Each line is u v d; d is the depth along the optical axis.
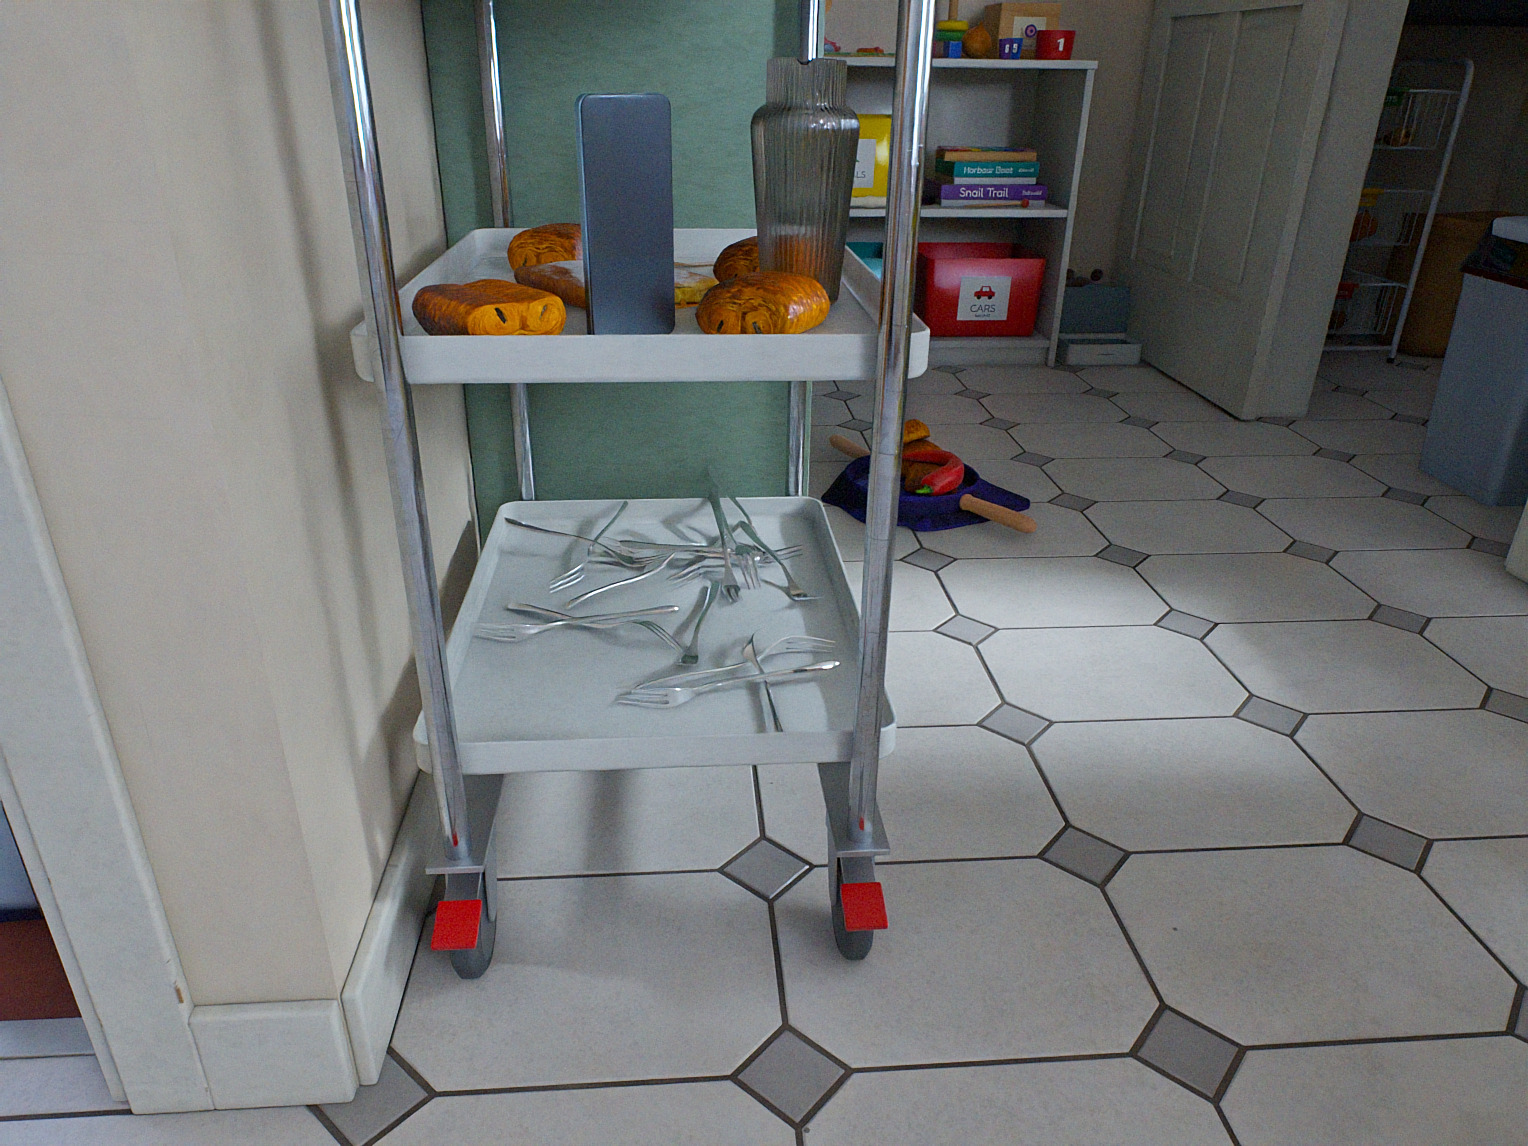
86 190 0.510
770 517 1.276
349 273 0.810
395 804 0.907
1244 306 2.299
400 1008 0.858
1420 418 2.377
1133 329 2.858
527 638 1.005
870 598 0.749
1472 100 2.891
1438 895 0.993
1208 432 2.264
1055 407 2.418
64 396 0.552
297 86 0.705
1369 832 1.072
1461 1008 0.870
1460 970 0.908
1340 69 2.063
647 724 0.876
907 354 0.675
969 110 2.797
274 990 0.741
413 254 1.012
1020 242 2.945
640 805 1.096
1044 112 2.735
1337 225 2.196
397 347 0.649
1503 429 1.840
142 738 0.645
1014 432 2.246
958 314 2.716
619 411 1.255
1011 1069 0.812
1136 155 2.815
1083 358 2.755
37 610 0.588
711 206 1.162
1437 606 1.532
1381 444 2.205
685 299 0.890
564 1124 0.765
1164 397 2.504
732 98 1.116
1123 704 1.283
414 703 0.979
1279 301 2.213
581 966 0.899
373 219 0.614
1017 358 2.758
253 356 0.622
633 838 1.049
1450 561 1.675
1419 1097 0.794
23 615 0.589
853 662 0.972
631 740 0.810
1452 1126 0.772
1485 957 0.921
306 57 0.724
